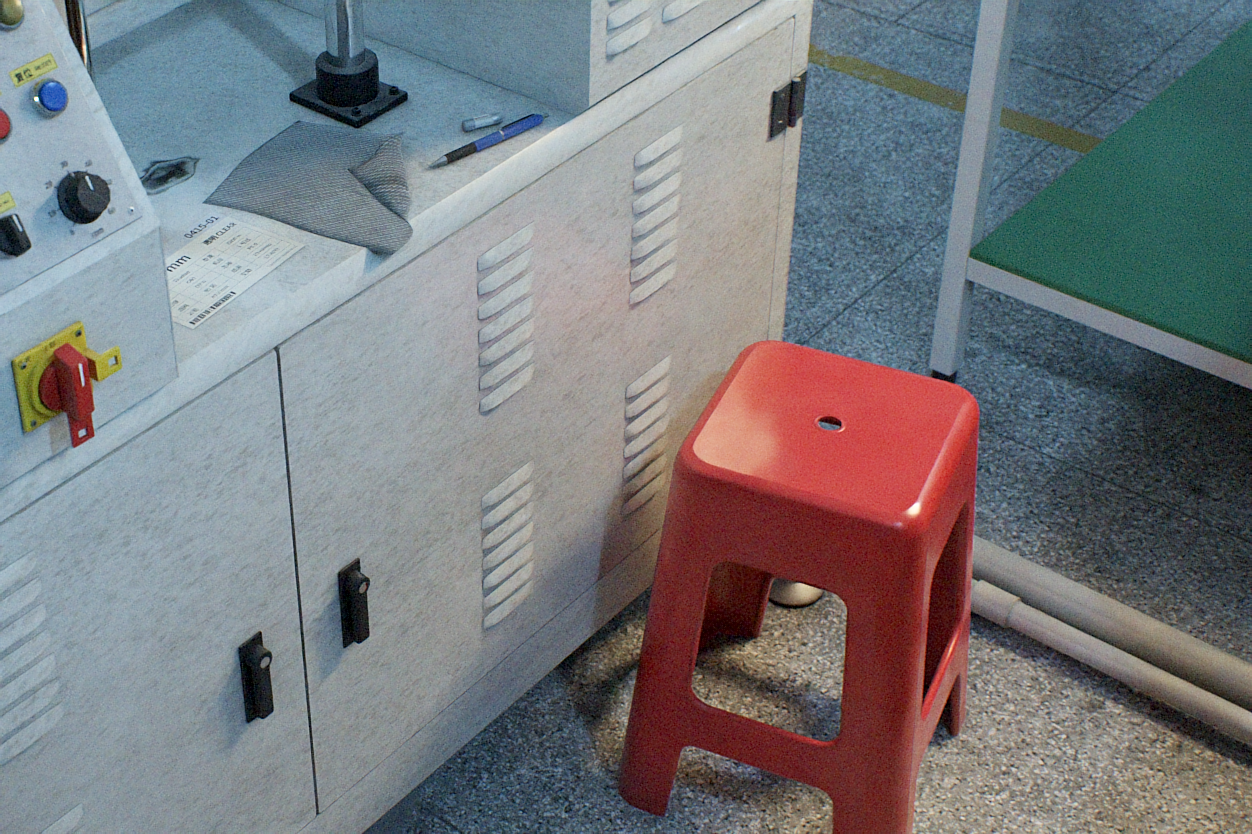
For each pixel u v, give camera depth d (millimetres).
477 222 1827
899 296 3031
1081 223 2749
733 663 2432
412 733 2090
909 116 3460
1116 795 2238
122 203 1501
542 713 2382
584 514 2186
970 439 2051
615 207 1993
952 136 3399
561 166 1895
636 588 2350
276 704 1882
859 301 3026
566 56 1882
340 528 1850
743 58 2068
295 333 1698
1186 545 2559
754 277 2270
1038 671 2396
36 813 1679
